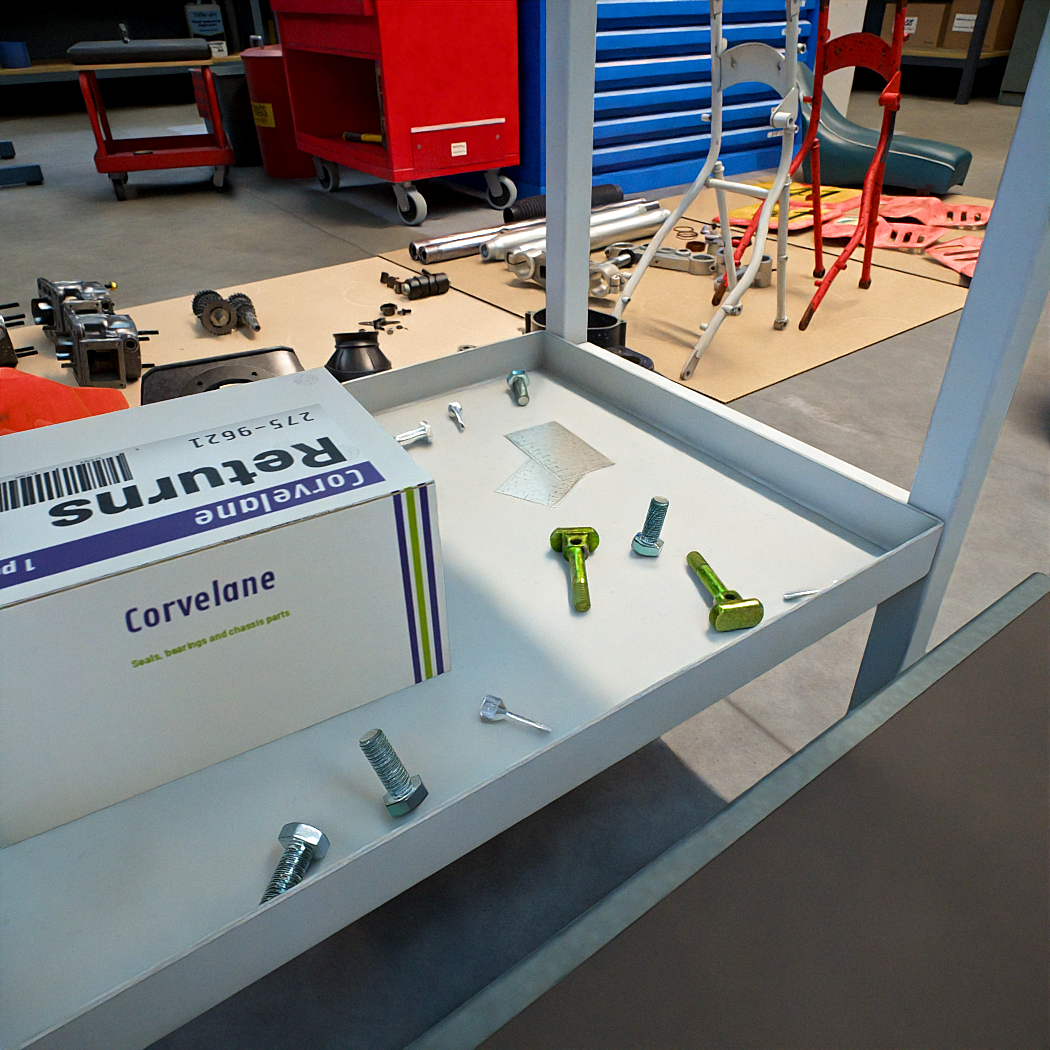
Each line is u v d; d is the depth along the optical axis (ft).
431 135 7.045
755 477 2.035
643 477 2.050
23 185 9.122
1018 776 1.057
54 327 4.834
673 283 5.881
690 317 5.290
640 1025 0.811
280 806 1.245
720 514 1.904
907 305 5.430
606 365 2.380
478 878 2.021
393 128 6.836
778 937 0.884
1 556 1.107
